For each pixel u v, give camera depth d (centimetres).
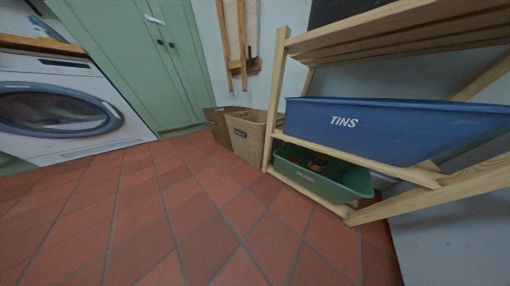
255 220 39.6
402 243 29.5
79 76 59.7
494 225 18.9
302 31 43.3
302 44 22.7
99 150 78.5
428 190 20.0
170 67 82.4
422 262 24.1
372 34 18.6
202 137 110.8
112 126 74.6
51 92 54.5
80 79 60.3
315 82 49.1
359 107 21.8
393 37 19.5
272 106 34.2
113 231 36.1
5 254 30.8
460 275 19.1
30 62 49.5
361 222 33.5
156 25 68.5
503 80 24.4
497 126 14.0
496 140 24.7
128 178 58.0
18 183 54.2
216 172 63.0
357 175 44.2
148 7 63.4
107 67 62.8
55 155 66.0
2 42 43.4
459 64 26.7
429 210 28.4
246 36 56.5
